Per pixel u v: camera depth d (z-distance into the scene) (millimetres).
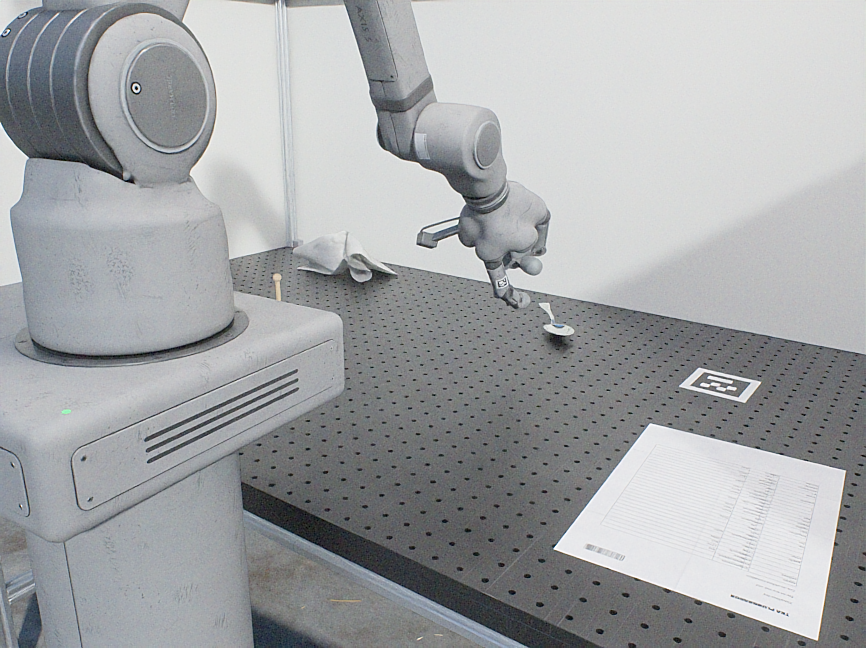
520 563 631
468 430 867
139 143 499
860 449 838
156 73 495
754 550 653
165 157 520
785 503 727
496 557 638
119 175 509
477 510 707
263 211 1699
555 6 1271
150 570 560
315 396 628
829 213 1111
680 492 743
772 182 1146
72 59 465
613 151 1278
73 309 513
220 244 565
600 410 926
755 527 687
